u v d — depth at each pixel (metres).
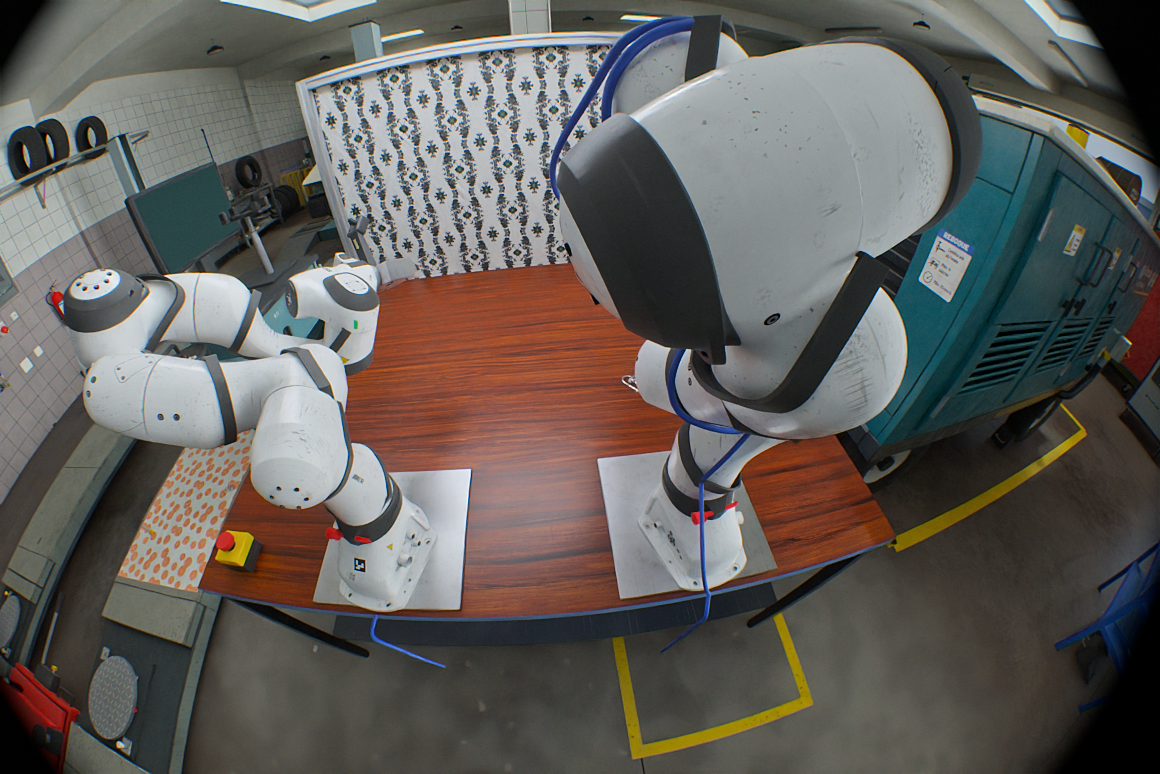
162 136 3.305
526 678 1.042
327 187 1.155
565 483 0.732
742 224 0.109
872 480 1.326
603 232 0.121
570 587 0.574
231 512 0.672
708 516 0.520
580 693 0.998
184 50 2.680
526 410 0.890
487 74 1.002
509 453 0.796
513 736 0.897
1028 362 0.714
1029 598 0.815
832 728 0.774
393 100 1.019
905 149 0.090
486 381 0.976
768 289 0.127
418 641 0.954
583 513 0.680
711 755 0.801
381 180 1.203
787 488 0.678
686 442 0.500
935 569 1.085
